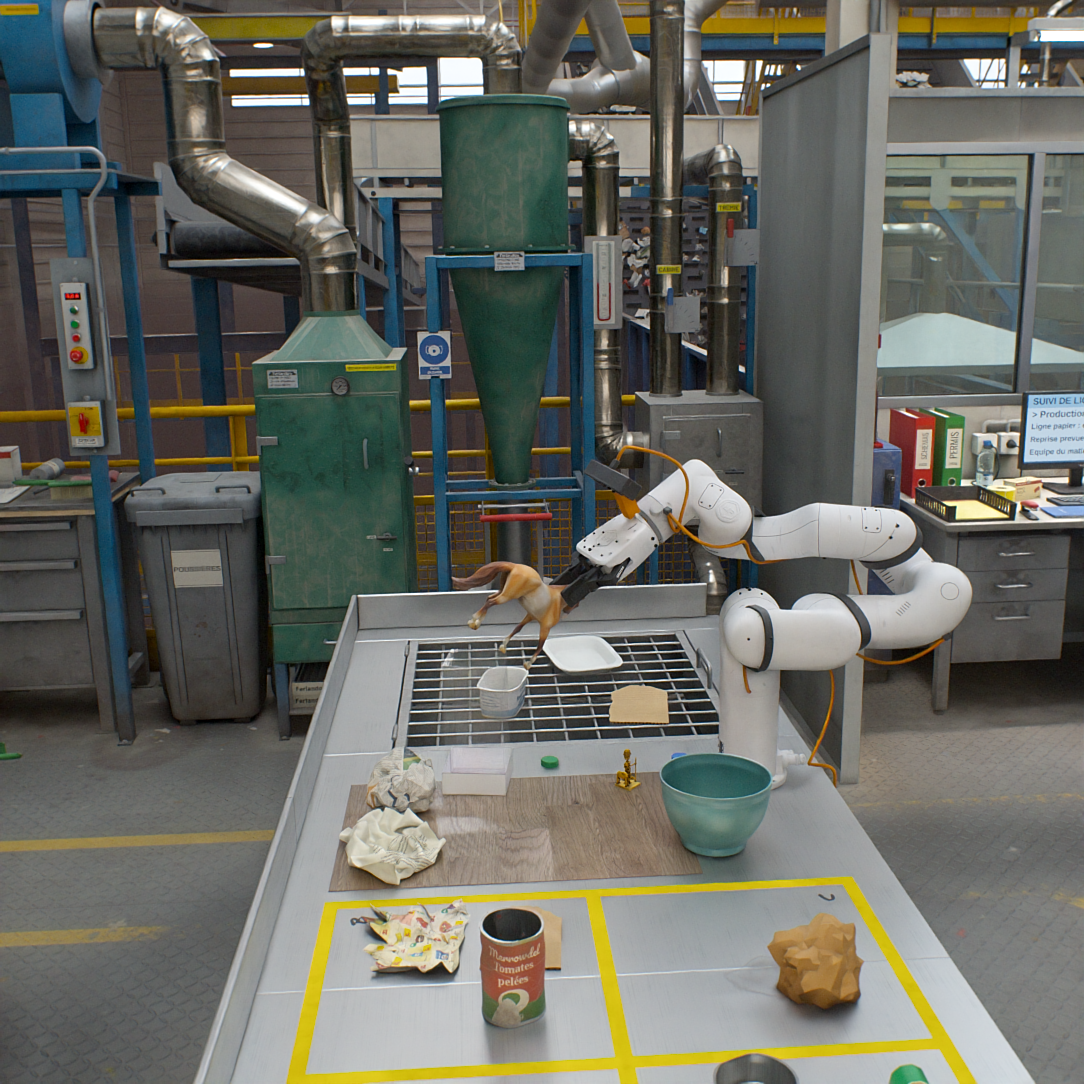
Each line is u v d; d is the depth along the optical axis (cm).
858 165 356.8
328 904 161.6
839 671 392.3
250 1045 133.1
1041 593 442.0
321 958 149.3
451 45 413.4
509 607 279.2
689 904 160.1
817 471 410.3
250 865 349.8
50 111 398.0
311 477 417.2
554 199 418.4
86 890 337.4
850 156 363.9
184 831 371.0
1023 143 477.8
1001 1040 131.5
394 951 150.2
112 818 380.3
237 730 448.5
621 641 271.0
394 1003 140.2
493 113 404.0
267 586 465.4
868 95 345.9
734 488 446.2
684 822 169.9
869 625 184.9
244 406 488.6
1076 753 414.8
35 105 397.2
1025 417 473.7
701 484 190.2
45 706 475.4
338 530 422.1
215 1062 120.4
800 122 416.7
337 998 141.3
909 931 152.8
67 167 396.7
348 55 414.6
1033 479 467.8
